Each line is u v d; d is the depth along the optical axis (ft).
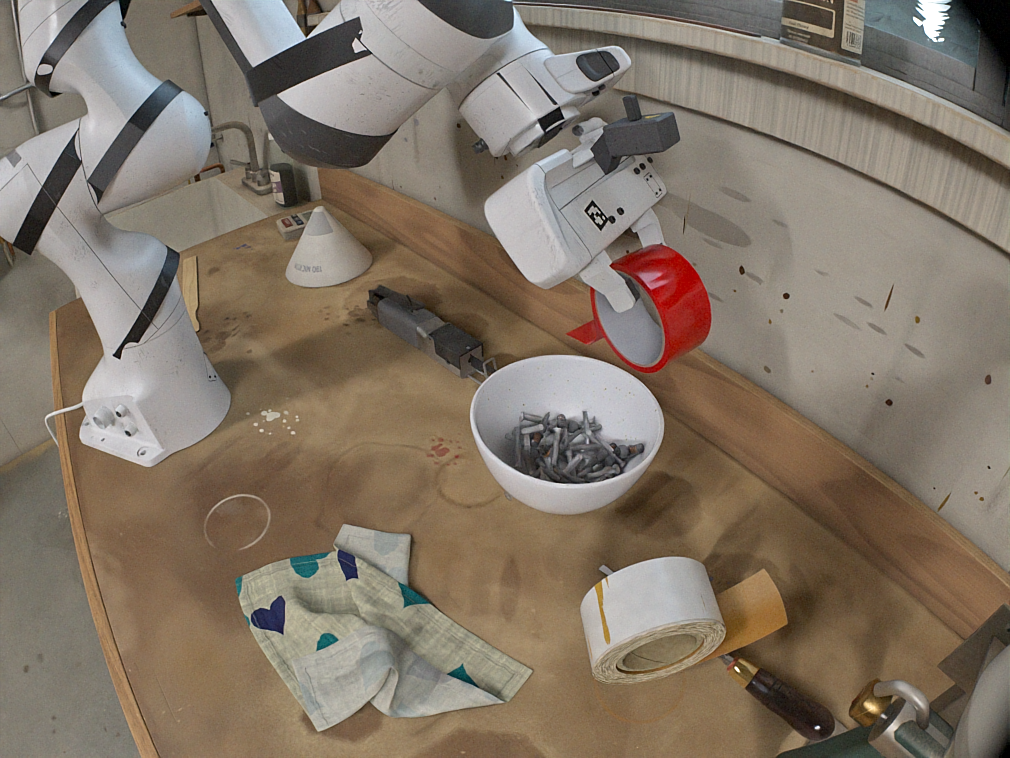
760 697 1.197
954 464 1.182
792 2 0.986
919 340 1.180
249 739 1.238
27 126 4.412
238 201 4.687
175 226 5.171
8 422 5.939
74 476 1.956
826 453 1.544
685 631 1.146
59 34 1.109
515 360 2.375
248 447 2.056
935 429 1.215
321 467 1.970
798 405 1.640
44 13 1.050
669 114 1.139
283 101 1.087
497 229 1.212
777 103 1.208
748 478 1.828
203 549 1.707
